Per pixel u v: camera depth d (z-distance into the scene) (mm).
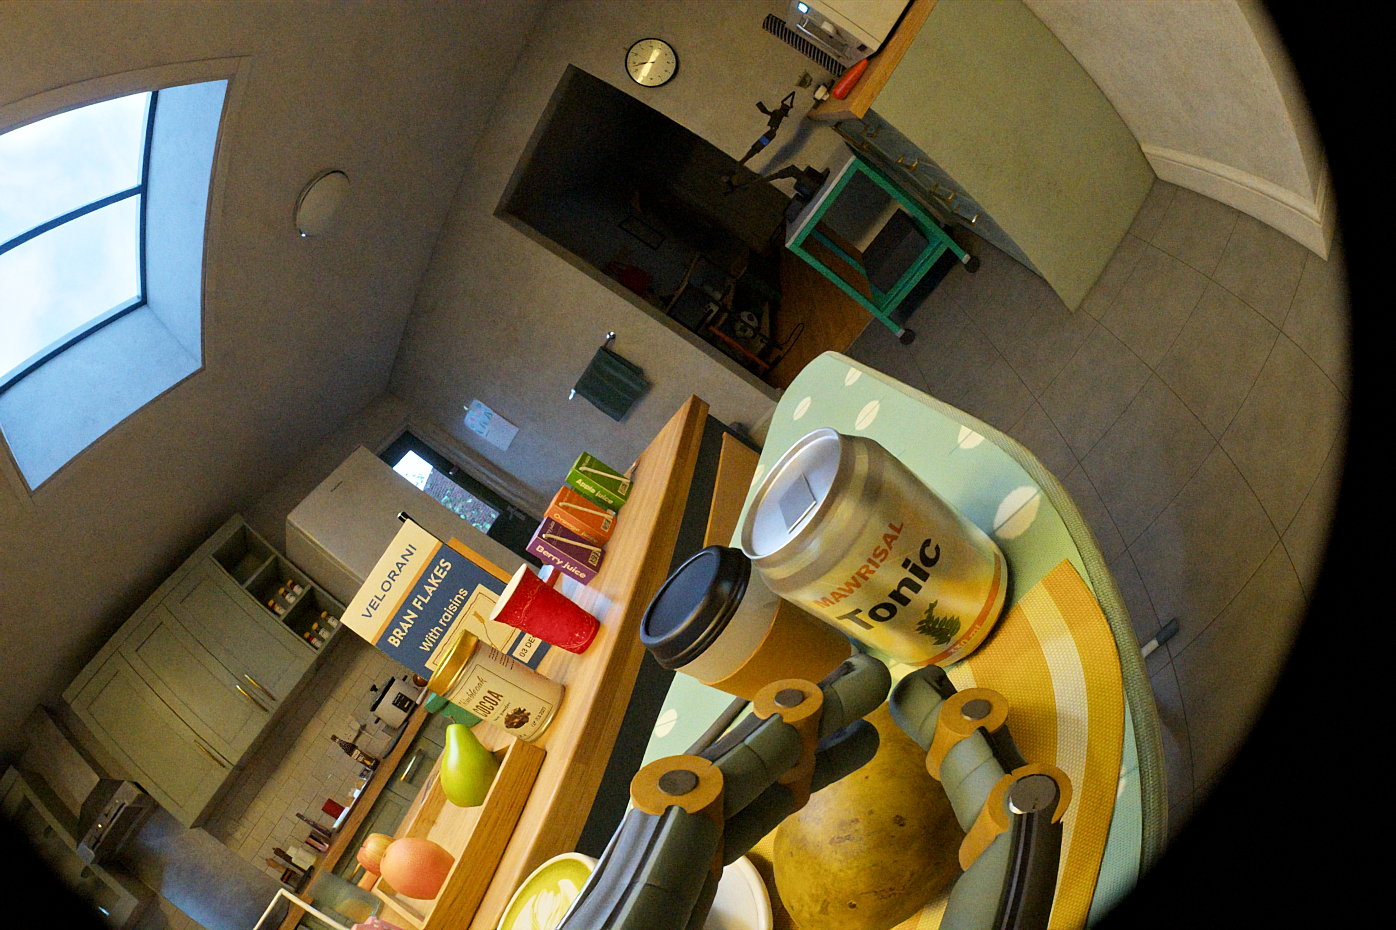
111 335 1293
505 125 2531
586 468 851
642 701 419
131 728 940
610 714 395
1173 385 556
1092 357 876
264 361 1918
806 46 1561
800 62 1978
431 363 3387
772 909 110
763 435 2861
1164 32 306
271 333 1867
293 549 2010
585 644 512
